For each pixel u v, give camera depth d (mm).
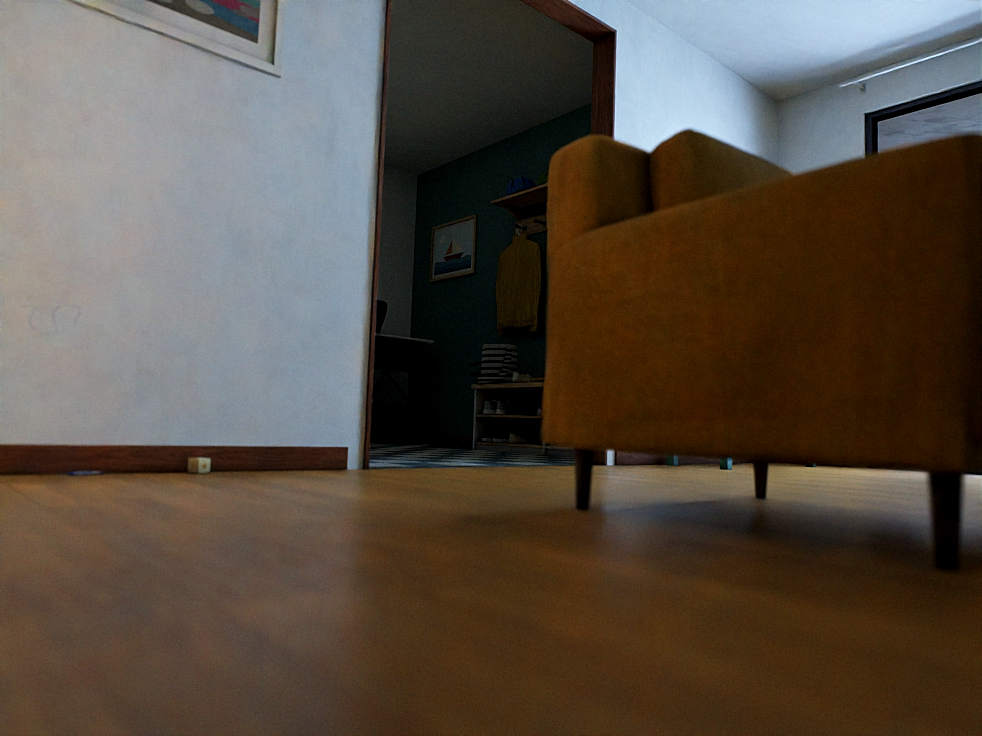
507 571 855
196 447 2169
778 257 1115
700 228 1248
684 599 744
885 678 521
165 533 1038
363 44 2630
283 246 2393
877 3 3645
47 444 1918
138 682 462
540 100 4862
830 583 852
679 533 1226
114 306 2045
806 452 1069
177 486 1717
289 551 933
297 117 2444
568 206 1549
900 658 570
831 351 1040
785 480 2777
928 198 956
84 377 1988
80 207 1997
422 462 3130
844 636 627
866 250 1010
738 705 459
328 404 2482
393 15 3907
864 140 4328
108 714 411
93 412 1999
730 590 795
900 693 491
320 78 2508
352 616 635
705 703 460
